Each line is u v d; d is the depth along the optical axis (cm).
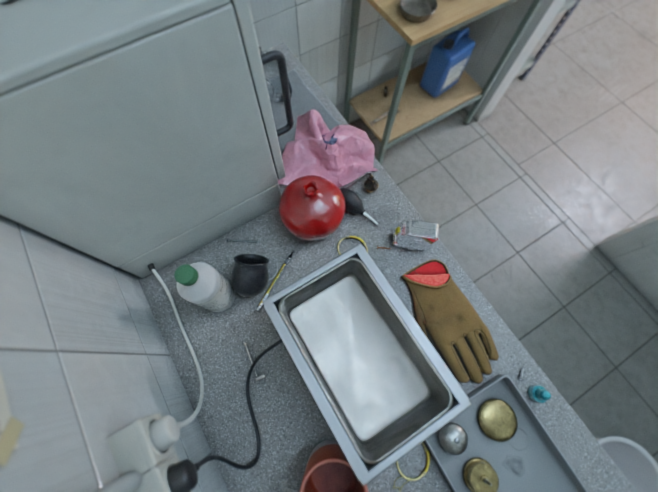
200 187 55.0
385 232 73.7
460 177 183.3
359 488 52.0
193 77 37.9
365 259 49.8
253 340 65.5
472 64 179.0
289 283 69.6
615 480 57.2
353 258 49.8
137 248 59.6
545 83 207.3
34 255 42.5
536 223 173.5
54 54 29.1
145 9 31.0
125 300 59.5
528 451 58.4
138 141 41.0
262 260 67.5
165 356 62.3
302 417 60.7
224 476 57.5
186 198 55.4
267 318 67.0
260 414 60.9
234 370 63.6
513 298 159.6
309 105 86.2
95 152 39.0
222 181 56.9
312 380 43.9
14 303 35.2
